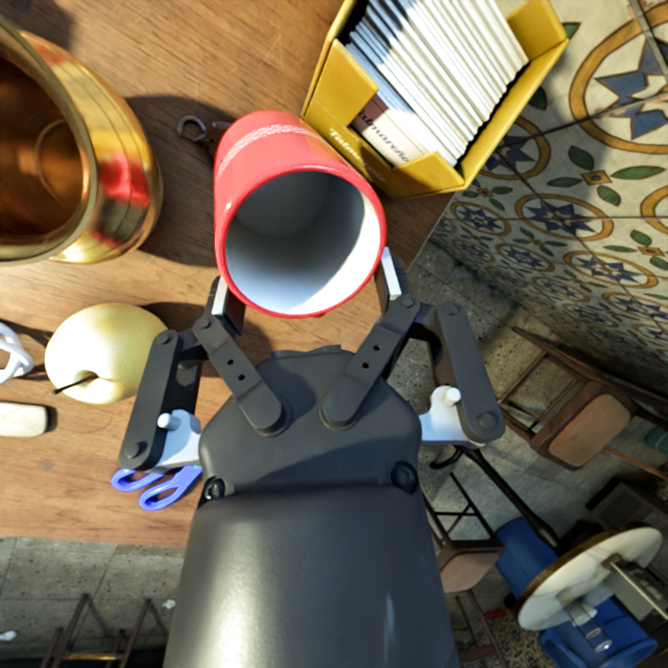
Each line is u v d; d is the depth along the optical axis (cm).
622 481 242.5
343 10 12.1
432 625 5.6
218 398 30.2
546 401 168.1
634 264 48.5
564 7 21.4
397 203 26.3
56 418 26.9
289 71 20.5
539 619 96.3
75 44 17.5
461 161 18.2
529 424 173.7
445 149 17.2
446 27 14.6
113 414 28.1
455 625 290.2
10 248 12.9
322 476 8.4
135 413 10.1
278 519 5.7
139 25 17.8
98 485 31.1
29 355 22.7
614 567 86.4
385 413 9.3
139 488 32.6
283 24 19.4
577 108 28.2
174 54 18.7
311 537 5.5
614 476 234.5
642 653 172.0
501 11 23.9
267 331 28.4
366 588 5.2
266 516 5.8
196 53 18.9
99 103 14.0
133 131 15.3
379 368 9.7
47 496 30.1
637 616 87.1
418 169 17.9
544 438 103.9
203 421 30.9
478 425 8.8
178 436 10.2
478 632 317.8
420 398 141.3
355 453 8.7
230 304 13.5
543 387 161.8
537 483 207.3
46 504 30.5
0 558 119.9
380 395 9.7
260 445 9.1
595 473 223.6
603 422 105.3
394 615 5.2
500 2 23.4
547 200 44.9
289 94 21.0
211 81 19.7
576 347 151.8
